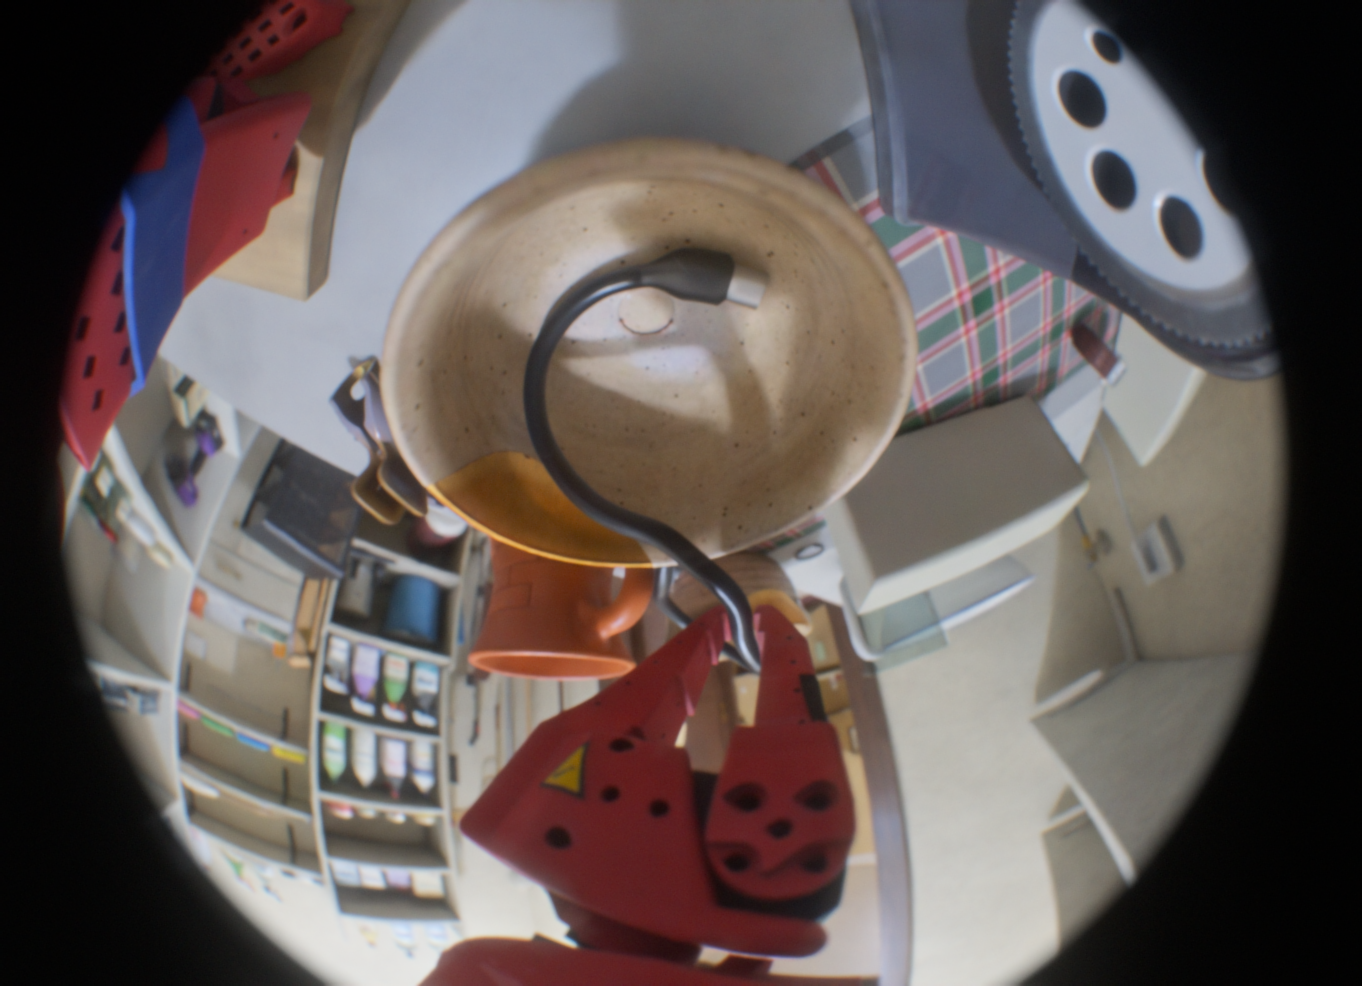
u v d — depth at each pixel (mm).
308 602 852
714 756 2617
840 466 103
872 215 106
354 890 397
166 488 319
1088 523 457
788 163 93
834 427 103
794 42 58
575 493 108
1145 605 245
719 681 3191
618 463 143
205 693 432
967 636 630
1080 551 492
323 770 732
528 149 82
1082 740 196
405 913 424
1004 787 385
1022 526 149
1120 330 129
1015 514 151
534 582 168
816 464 111
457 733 1356
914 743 594
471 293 75
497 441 109
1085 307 127
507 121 73
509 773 53
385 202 81
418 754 980
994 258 114
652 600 2445
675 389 145
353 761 830
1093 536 442
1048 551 556
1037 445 163
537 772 54
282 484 634
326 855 379
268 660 801
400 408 63
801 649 85
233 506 696
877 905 1113
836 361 97
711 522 130
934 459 187
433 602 1353
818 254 69
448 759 1040
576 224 88
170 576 275
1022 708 457
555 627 152
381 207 82
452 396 85
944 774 505
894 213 95
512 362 114
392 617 1199
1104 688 277
